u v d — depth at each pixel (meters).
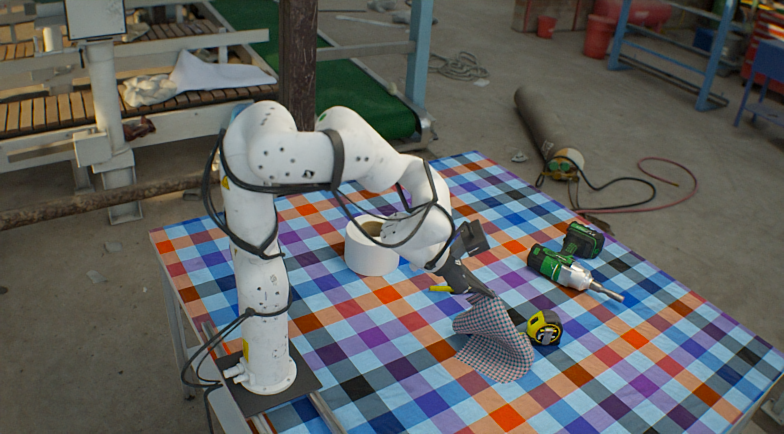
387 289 1.533
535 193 2.046
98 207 2.718
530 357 1.290
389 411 1.186
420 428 1.153
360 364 1.296
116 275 2.621
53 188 3.239
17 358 2.110
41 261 2.651
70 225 2.932
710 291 2.836
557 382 1.281
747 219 3.536
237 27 5.009
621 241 3.198
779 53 4.511
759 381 1.293
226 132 0.944
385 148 0.971
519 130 4.463
